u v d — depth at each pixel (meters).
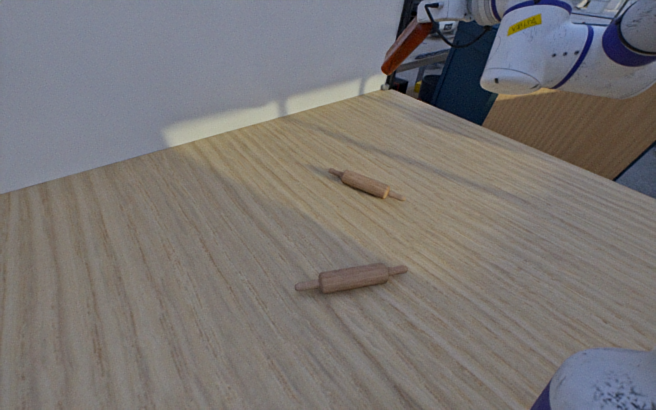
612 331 0.490
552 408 0.120
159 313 0.469
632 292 0.554
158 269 0.532
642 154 1.441
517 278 0.563
